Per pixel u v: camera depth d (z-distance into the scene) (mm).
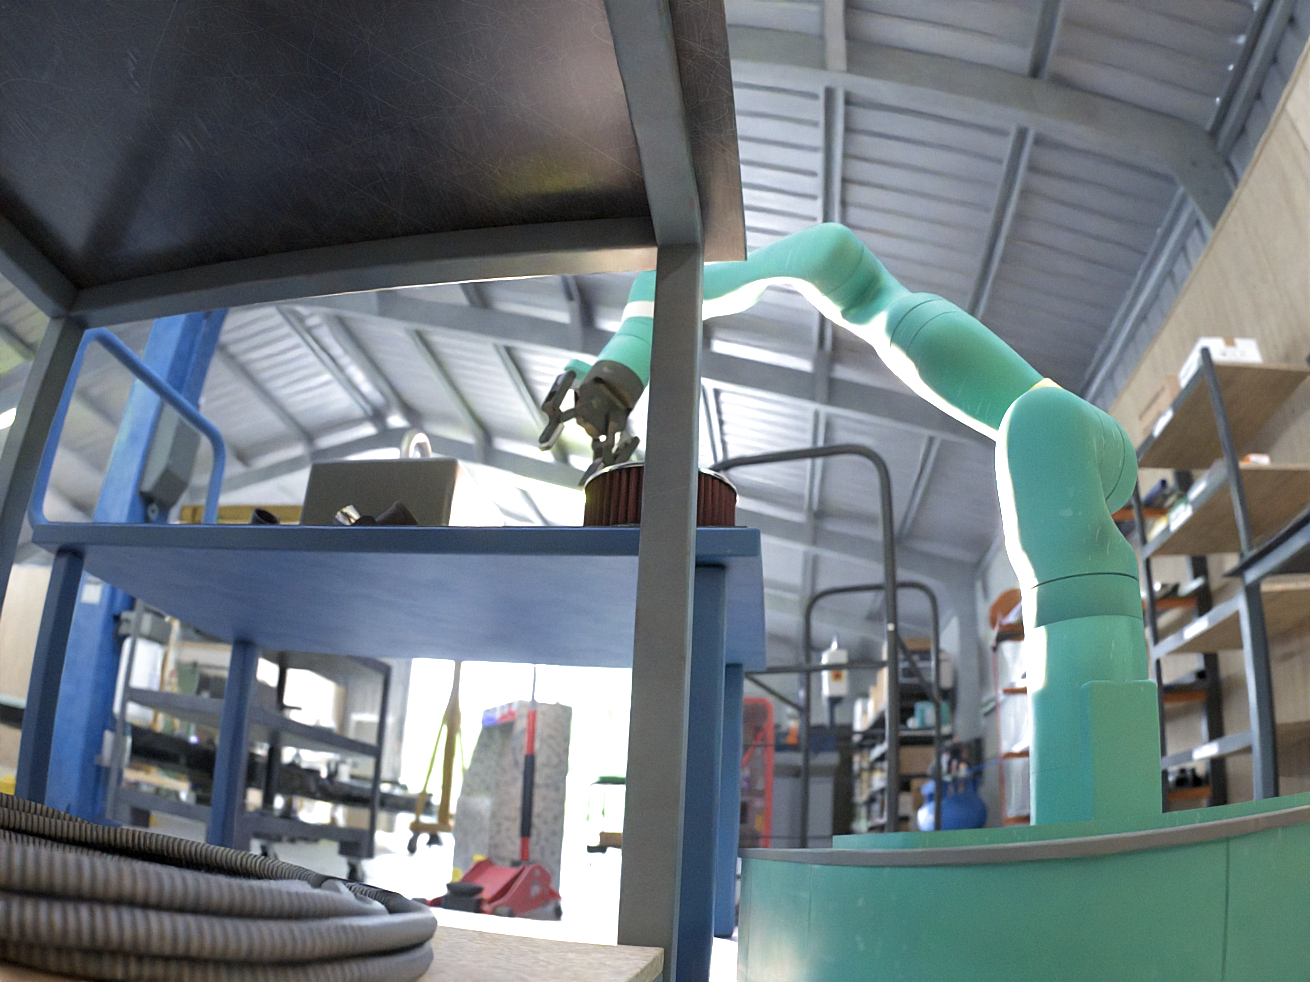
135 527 913
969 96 3163
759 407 7025
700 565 832
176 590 1082
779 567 10693
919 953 329
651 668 643
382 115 686
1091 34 2902
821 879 413
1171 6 2585
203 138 696
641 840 594
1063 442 587
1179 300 3153
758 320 5864
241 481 9932
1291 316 2262
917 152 3959
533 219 822
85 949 212
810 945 412
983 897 320
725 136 706
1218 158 2913
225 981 242
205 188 763
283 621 1192
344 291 873
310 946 271
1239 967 279
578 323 6316
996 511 7334
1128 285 4212
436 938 504
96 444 8761
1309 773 2080
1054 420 597
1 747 7626
